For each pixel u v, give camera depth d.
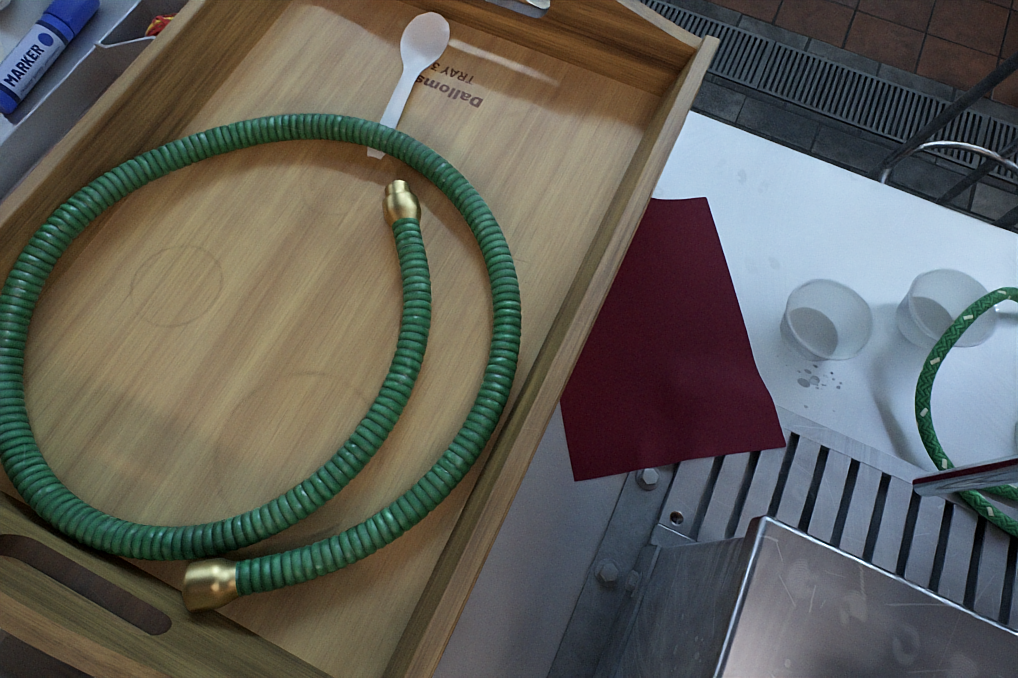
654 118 0.398
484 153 0.397
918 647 0.201
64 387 0.335
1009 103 1.624
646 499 0.396
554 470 0.405
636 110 0.412
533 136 0.403
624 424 0.416
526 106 0.412
